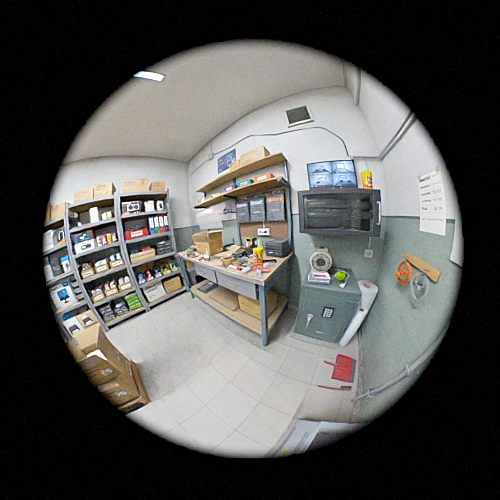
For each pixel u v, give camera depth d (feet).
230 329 3.676
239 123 3.429
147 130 2.123
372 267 2.355
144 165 3.976
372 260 2.331
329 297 2.153
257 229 4.445
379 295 1.874
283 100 2.061
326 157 2.360
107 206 2.749
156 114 1.566
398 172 0.877
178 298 5.507
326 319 2.279
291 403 1.025
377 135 0.966
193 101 1.731
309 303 2.490
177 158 5.509
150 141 2.908
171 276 5.824
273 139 3.023
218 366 2.186
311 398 1.019
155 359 1.852
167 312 4.273
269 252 3.362
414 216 0.736
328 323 2.259
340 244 2.891
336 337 2.151
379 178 1.625
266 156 2.835
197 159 5.708
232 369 2.124
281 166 3.257
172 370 1.712
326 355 2.100
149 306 4.119
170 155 4.883
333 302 2.110
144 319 3.449
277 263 2.832
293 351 2.555
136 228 3.992
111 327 2.102
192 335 3.243
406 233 1.030
